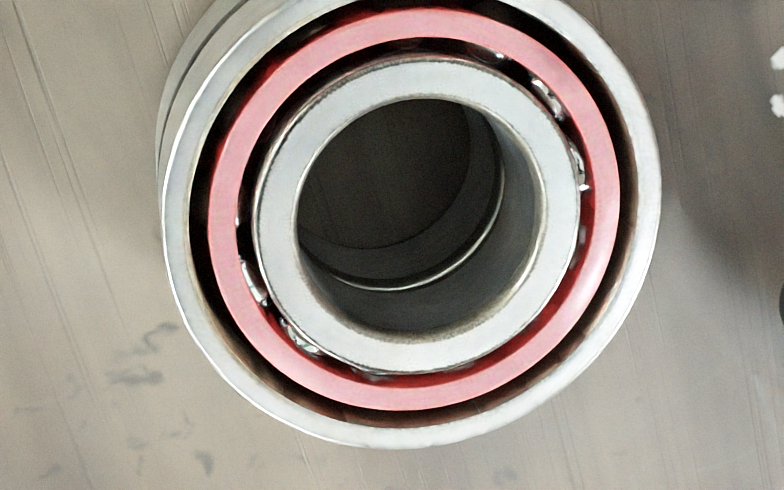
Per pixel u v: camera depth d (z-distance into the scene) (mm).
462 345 132
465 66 122
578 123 127
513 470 175
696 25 159
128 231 153
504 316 132
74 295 155
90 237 153
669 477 181
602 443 177
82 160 149
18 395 158
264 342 128
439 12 120
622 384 174
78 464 162
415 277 147
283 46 123
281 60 121
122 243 154
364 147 156
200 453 165
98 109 148
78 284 154
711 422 179
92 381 159
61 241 152
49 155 148
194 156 120
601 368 173
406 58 121
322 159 155
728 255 171
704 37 159
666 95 161
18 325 155
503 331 132
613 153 129
